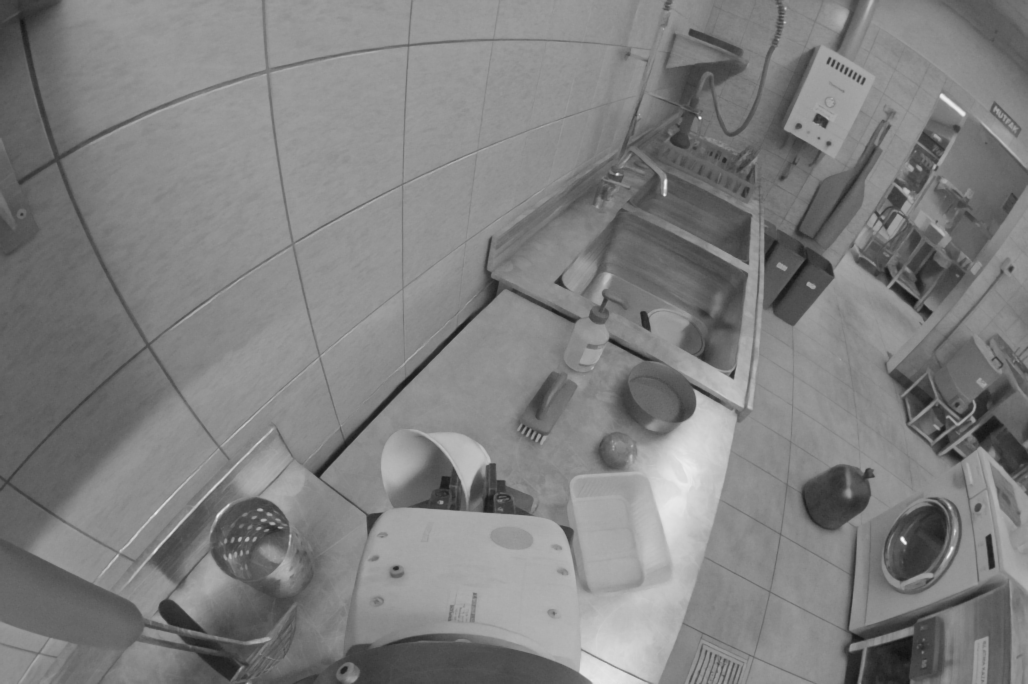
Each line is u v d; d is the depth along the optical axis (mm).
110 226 227
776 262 2429
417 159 542
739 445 1874
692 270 1314
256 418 517
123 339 284
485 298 1093
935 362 2239
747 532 1579
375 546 173
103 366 274
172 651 388
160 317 314
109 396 291
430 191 615
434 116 515
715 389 840
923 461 2033
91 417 277
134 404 323
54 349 220
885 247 3680
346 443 801
